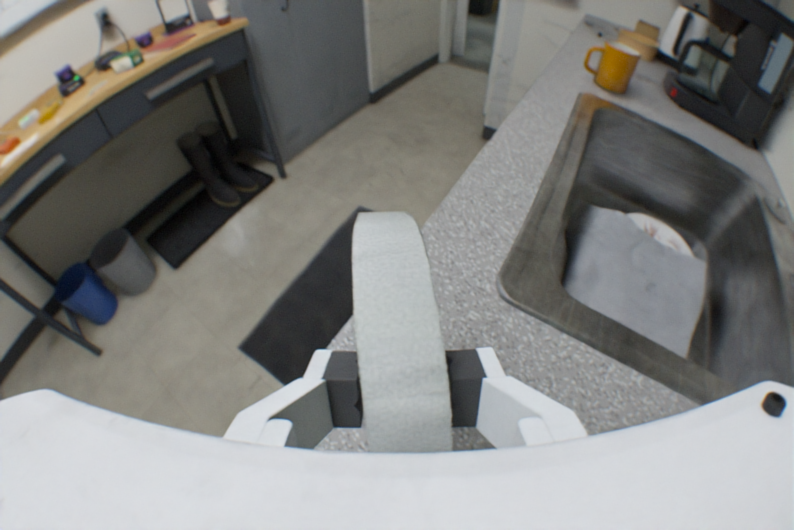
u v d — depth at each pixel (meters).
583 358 0.236
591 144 0.547
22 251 1.017
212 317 1.277
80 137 0.782
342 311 1.274
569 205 0.575
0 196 0.593
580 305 0.263
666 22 0.889
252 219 1.616
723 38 0.706
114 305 1.286
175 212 1.651
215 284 1.380
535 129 0.440
